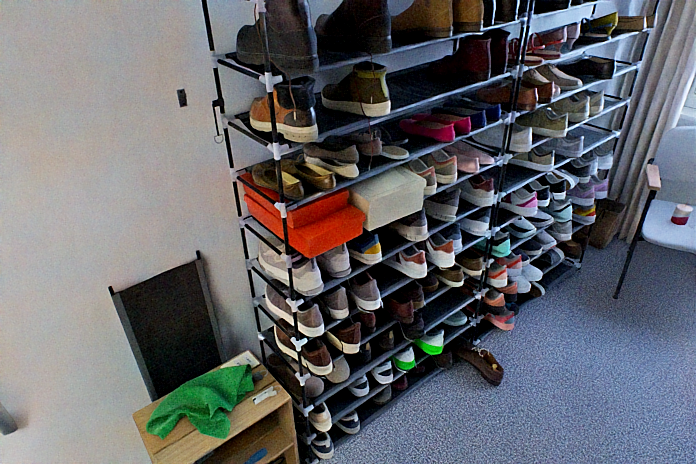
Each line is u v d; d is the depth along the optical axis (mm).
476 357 2265
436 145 1574
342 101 1392
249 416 1554
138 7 1170
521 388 2223
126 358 1568
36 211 1218
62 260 1309
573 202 2531
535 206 2096
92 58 1155
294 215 1338
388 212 1484
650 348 2398
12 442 1440
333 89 1410
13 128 1114
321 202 1378
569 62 2344
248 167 1479
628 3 2642
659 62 2614
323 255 1550
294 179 1353
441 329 2290
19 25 1043
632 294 2725
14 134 1120
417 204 1543
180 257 1537
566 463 1923
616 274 2872
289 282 1411
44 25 1070
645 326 2521
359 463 1946
